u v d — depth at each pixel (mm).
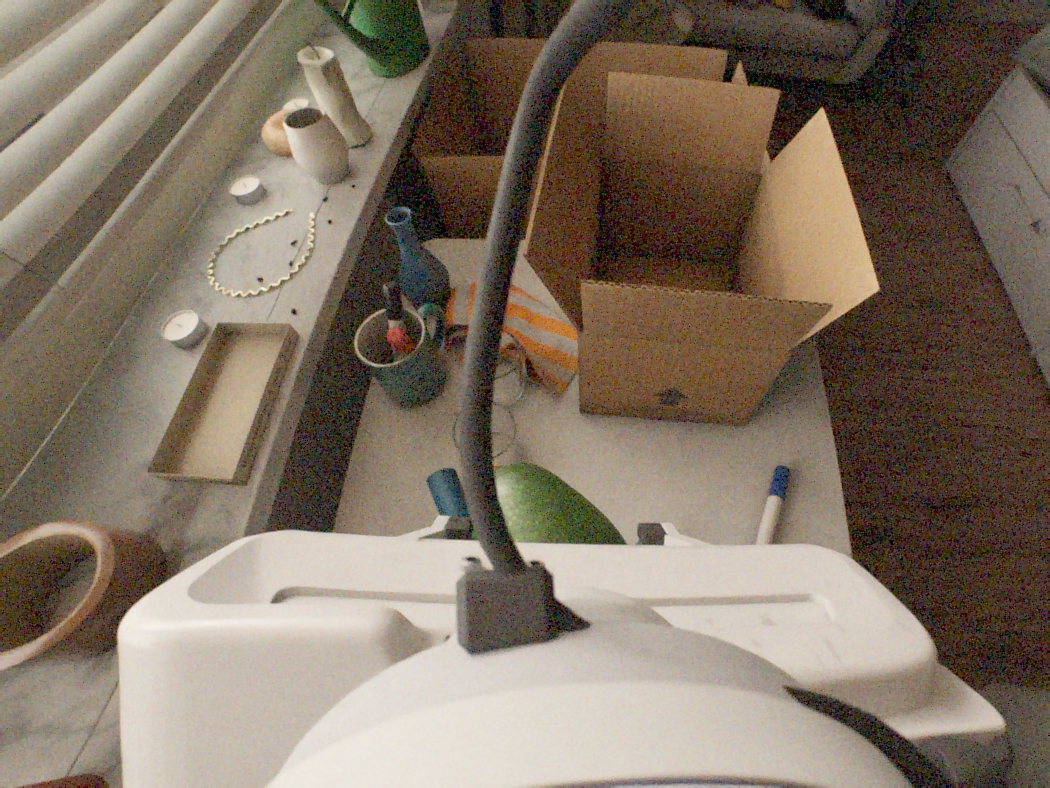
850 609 122
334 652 83
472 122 882
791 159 502
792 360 629
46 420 411
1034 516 1295
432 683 51
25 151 325
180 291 497
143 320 477
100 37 363
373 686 56
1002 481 1342
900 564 1224
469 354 57
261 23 510
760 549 162
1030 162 1564
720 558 153
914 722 98
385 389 544
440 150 741
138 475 402
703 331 409
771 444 575
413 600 118
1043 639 1144
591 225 490
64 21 337
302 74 699
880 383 1475
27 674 332
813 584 137
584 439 568
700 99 494
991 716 101
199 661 80
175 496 395
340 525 510
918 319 1603
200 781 82
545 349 616
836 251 409
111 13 376
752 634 110
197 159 548
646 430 576
